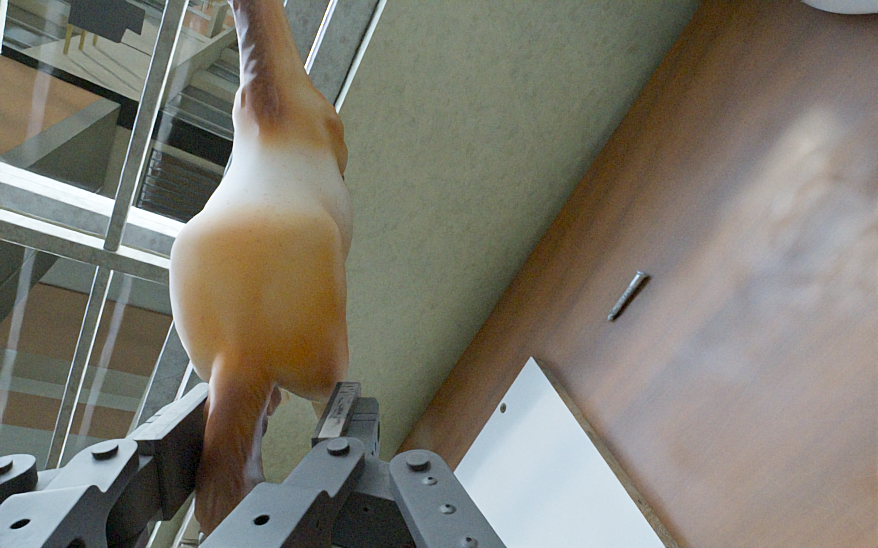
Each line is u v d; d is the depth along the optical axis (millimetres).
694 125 410
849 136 300
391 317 590
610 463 362
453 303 601
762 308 312
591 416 406
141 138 472
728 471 299
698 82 421
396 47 431
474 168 510
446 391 625
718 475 303
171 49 439
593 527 351
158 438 113
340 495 94
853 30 319
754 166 349
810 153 318
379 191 500
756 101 365
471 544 78
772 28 374
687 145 409
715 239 358
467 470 504
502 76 466
